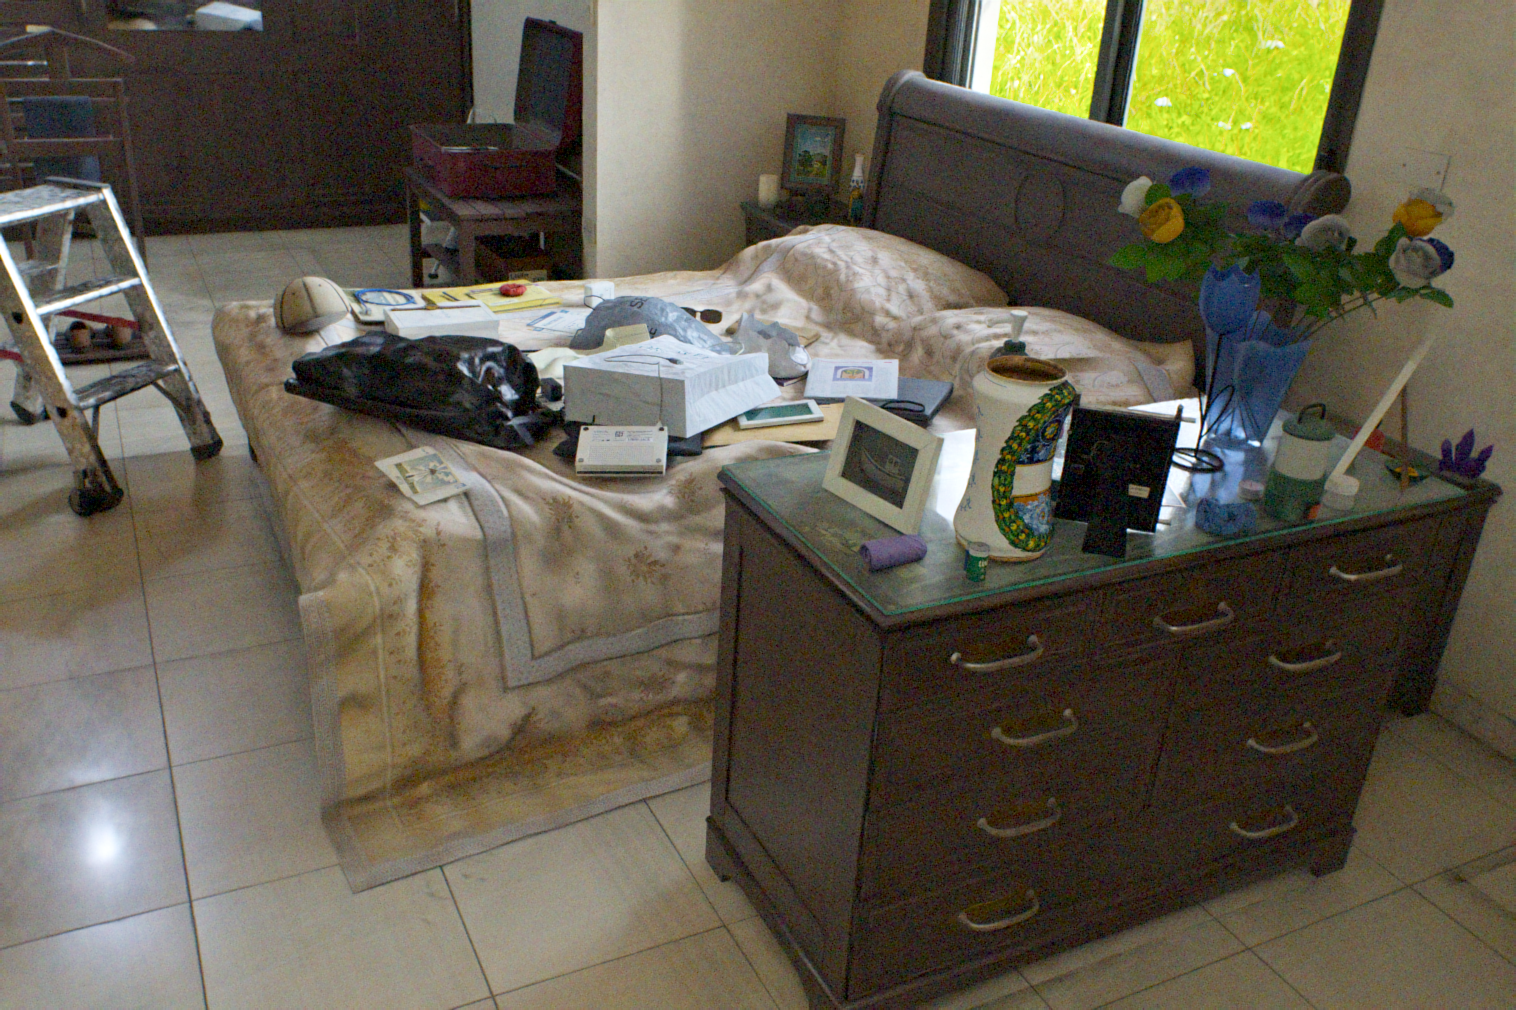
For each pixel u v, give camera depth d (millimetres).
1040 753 1928
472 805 2473
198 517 3502
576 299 3824
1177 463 2153
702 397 2823
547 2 5315
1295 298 2243
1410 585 2192
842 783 1849
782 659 1981
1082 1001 2118
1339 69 2973
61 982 2030
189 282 5462
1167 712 2031
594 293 3741
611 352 2997
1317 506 1956
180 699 2735
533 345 3419
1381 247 2132
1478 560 2837
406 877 2288
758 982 2114
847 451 1952
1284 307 3001
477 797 2494
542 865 2336
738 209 4957
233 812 2418
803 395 3192
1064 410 1723
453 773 2527
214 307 5178
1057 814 1948
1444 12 2731
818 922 1998
